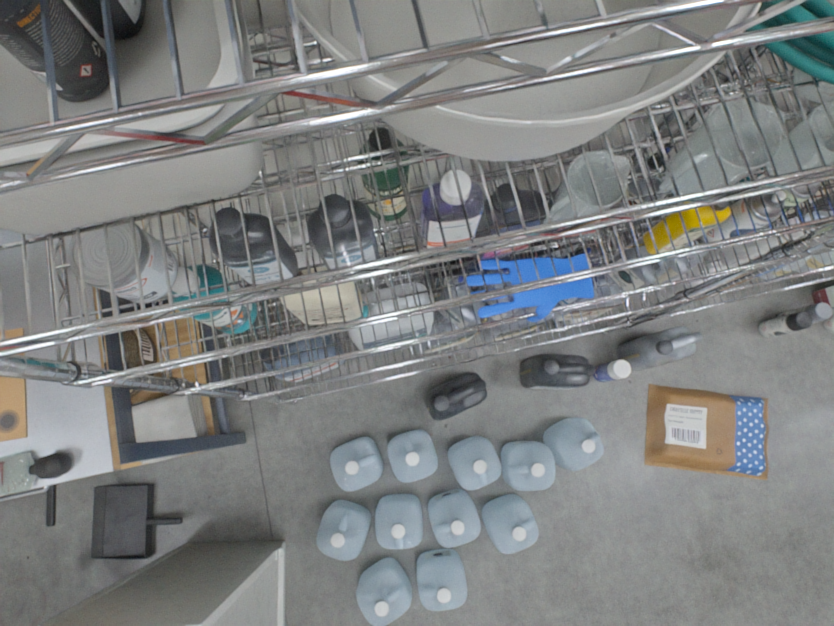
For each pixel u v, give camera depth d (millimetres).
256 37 814
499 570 1825
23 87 444
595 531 1853
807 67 477
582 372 1664
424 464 1690
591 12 492
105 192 387
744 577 1829
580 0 494
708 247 715
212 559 1606
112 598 1262
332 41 358
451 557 1705
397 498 1752
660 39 484
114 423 1054
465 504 1687
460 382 1729
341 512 1704
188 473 1874
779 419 1933
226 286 442
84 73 416
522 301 979
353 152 1225
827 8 457
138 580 1404
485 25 201
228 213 522
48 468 967
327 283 475
